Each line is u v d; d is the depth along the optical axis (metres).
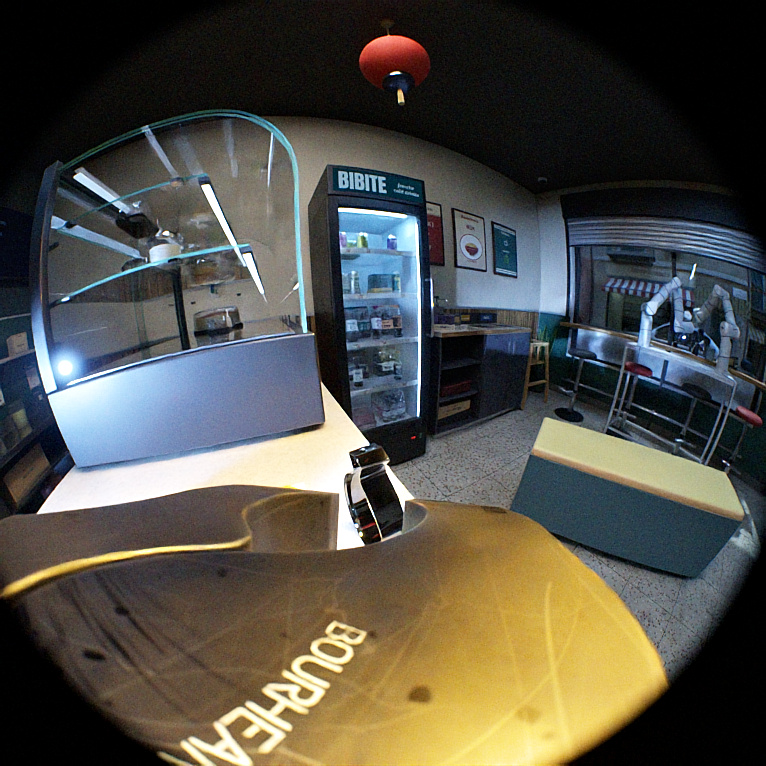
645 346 1.223
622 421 1.581
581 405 2.362
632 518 0.573
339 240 1.085
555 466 0.873
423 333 1.463
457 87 0.730
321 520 0.071
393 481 0.283
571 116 0.594
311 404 0.390
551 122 0.778
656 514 0.472
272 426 0.374
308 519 0.065
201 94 0.508
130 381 0.255
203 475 0.288
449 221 1.915
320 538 0.069
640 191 0.856
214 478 0.285
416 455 1.777
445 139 1.460
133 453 0.281
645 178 0.716
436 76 0.653
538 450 0.932
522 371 2.215
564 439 0.948
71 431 0.211
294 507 0.059
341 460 0.329
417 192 1.129
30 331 0.559
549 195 2.022
